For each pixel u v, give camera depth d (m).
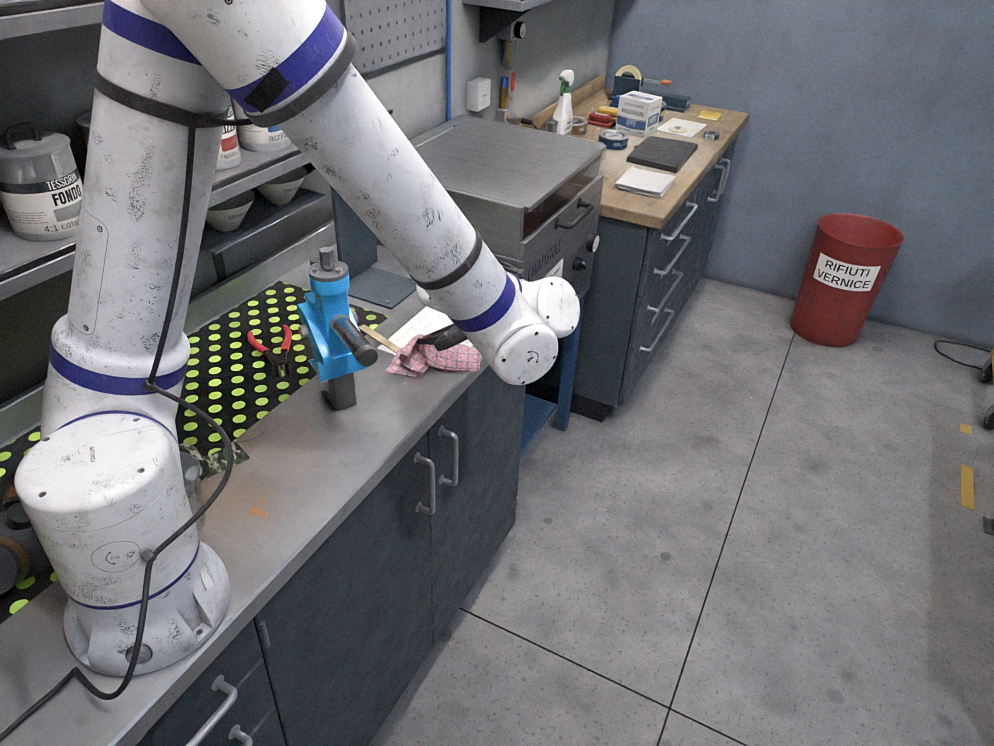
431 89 2.153
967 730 1.863
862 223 3.251
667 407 2.881
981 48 2.795
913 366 3.193
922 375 3.140
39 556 1.016
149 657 0.895
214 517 1.123
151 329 0.884
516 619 2.060
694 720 1.850
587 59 3.206
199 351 1.475
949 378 3.130
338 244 1.652
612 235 2.342
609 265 2.404
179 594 0.906
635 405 2.882
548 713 1.842
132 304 0.855
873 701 1.912
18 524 1.002
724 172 2.927
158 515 0.831
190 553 0.909
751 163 3.388
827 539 2.357
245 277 1.632
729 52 3.191
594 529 2.345
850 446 2.737
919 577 2.250
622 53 3.399
